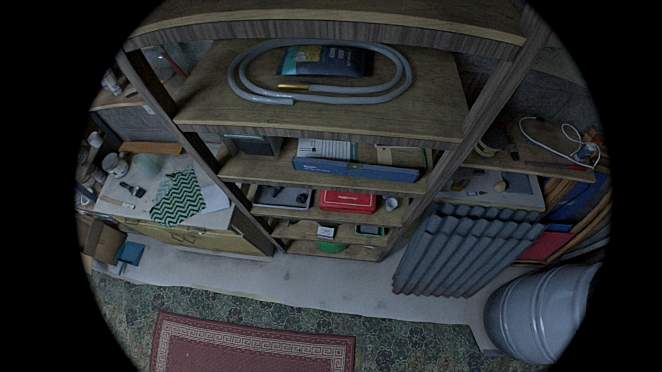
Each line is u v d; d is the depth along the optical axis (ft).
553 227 4.798
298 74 1.820
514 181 3.635
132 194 3.687
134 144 4.097
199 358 4.764
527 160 2.606
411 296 5.536
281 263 5.846
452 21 0.966
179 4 1.090
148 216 3.565
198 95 1.842
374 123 1.709
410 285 5.139
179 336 4.948
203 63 2.051
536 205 3.470
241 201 3.138
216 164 2.453
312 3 1.010
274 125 1.719
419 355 4.933
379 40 1.095
